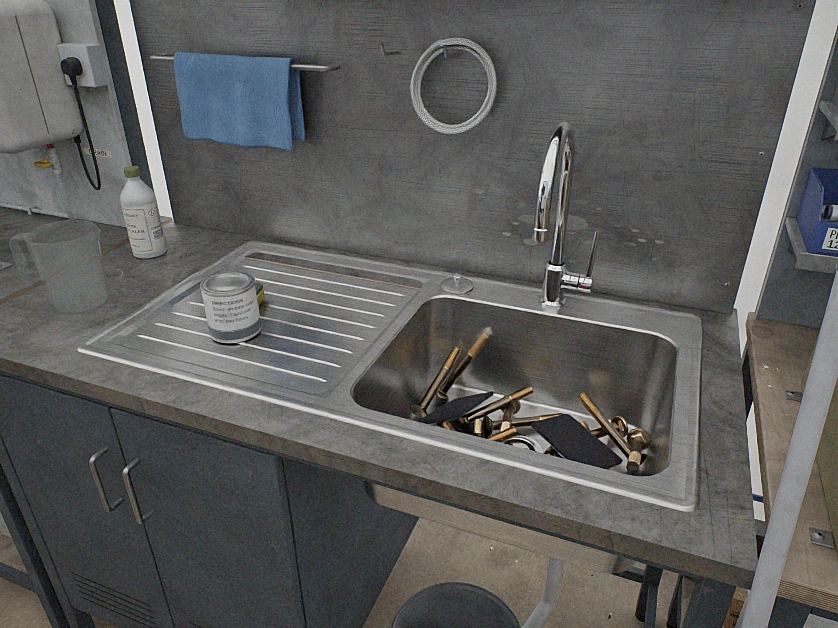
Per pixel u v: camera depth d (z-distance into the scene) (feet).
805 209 3.281
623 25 3.381
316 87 4.216
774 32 3.149
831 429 2.599
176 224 5.225
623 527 2.416
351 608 4.420
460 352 4.182
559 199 3.655
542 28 3.537
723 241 3.689
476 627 4.748
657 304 3.985
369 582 4.681
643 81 3.467
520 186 3.998
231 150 4.707
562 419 3.700
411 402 4.040
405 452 2.789
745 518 2.454
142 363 3.389
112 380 3.276
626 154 3.672
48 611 5.001
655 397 3.761
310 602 3.744
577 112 3.669
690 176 3.597
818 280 3.592
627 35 3.396
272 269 4.484
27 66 4.263
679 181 3.631
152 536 3.850
